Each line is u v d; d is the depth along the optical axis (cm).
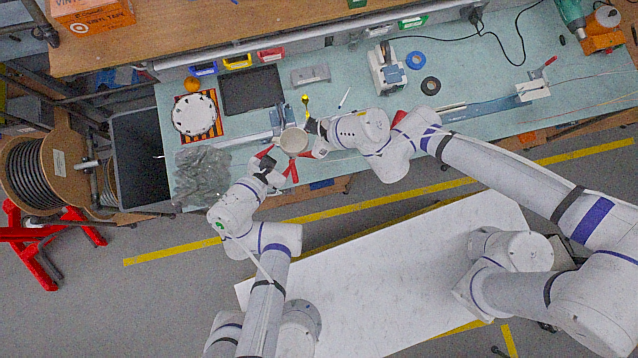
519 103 145.3
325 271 135.8
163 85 148.3
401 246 137.6
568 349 209.9
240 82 148.1
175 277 218.7
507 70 149.5
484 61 150.3
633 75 148.9
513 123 144.6
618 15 142.6
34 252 213.7
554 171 232.1
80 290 217.2
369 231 203.8
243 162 141.4
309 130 97.4
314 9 88.0
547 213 68.6
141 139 184.0
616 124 213.5
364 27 96.3
